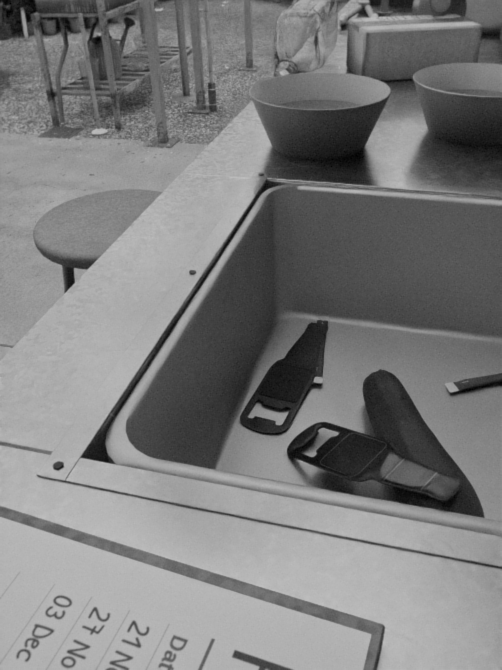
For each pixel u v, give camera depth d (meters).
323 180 0.613
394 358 0.620
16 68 5.037
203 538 0.282
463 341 0.640
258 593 0.245
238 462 0.515
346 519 0.287
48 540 0.267
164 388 0.389
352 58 0.947
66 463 0.320
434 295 0.631
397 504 0.295
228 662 0.223
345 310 0.668
